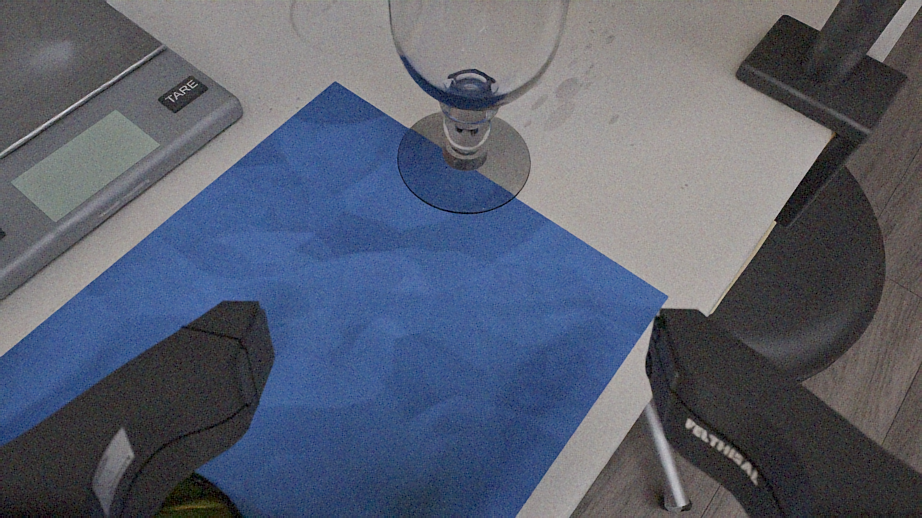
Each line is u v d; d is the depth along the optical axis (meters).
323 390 0.277
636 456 1.067
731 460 0.127
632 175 0.339
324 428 0.270
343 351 0.286
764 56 0.367
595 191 0.333
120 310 0.291
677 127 0.356
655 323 0.143
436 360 0.286
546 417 0.276
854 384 1.142
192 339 0.135
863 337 1.186
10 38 0.341
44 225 0.293
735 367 0.128
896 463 0.107
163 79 0.337
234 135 0.341
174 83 0.336
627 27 0.392
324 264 0.306
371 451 0.266
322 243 0.312
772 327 0.622
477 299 0.301
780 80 0.359
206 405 0.129
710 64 0.380
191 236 0.311
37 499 0.101
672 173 0.341
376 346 0.288
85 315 0.289
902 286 1.240
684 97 0.367
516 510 0.257
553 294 0.304
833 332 0.628
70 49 0.339
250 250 0.308
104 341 0.284
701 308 0.304
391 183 0.330
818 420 0.115
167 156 0.317
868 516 0.098
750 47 0.388
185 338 0.135
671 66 0.378
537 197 0.330
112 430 0.113
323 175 0.331
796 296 0.639
